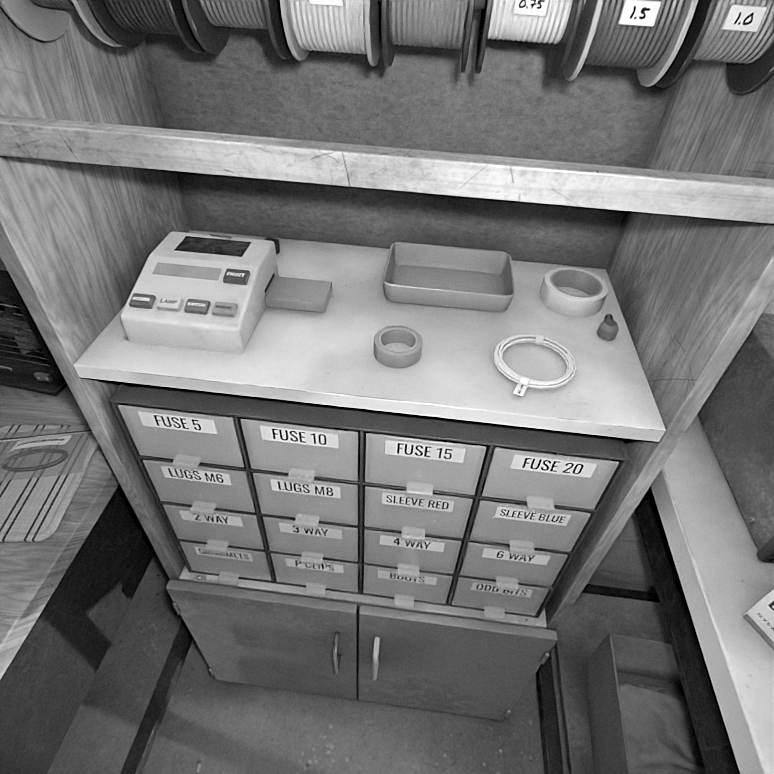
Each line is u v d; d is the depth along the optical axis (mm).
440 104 610
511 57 570
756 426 543
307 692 1133
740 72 402
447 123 623
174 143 370
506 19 375
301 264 702
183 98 638
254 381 529
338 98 618
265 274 605
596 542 652
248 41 589
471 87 595
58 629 744
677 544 551
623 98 585
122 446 645
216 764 1097
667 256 542
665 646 995
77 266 527
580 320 633
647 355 564
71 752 1102
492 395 529
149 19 397
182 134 372
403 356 542
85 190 527
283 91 620
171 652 1115
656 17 352
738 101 441
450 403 518
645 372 564
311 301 607
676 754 983
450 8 367
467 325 615
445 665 934
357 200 701
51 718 750
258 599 836
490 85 591
